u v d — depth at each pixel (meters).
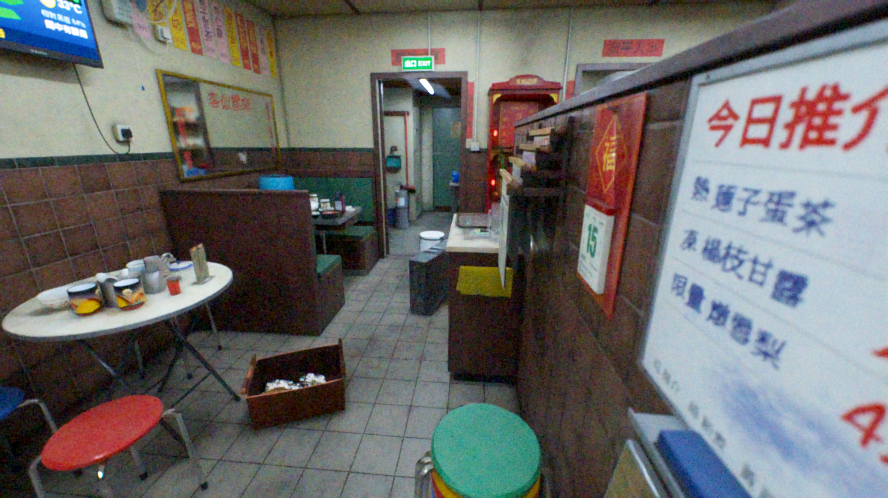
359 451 1.561
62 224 1.723
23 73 1.557
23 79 1.558
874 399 0.233
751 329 0.336
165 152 2.292
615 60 3.301
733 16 3.113
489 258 1.774
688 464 0.350
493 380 2.003
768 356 0.316
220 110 2.763
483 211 3.853
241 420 1.732
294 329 2.481
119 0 1.896
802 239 0.287
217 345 2.297
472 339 1.924
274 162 3.542
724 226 0.375
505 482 0.813
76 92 1.768
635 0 3.056
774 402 0.308
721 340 0.375
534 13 3.250
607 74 5.879
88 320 1.253
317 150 3.826
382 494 1.371
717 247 0.385
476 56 3.403
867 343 0.238
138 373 2.079
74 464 1.014
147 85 2.151
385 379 2.031
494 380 2.002
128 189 2.051
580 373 0.867
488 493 0.787
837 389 0.257
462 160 3.699
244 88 3.064
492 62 3.405
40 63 1.617
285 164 3.775
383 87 5.172
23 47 1.461
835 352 0.259
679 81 0.486
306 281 2.356
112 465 1.491
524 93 3.098
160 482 1.418
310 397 1.703
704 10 3.120
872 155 0.239
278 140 3.586
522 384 1.736
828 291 0.265
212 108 2.678
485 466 0.854
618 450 0.643
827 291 0.266
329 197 3.776
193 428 1.683
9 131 1.516
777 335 0.307
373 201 3.788
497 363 1.955
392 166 5.675
